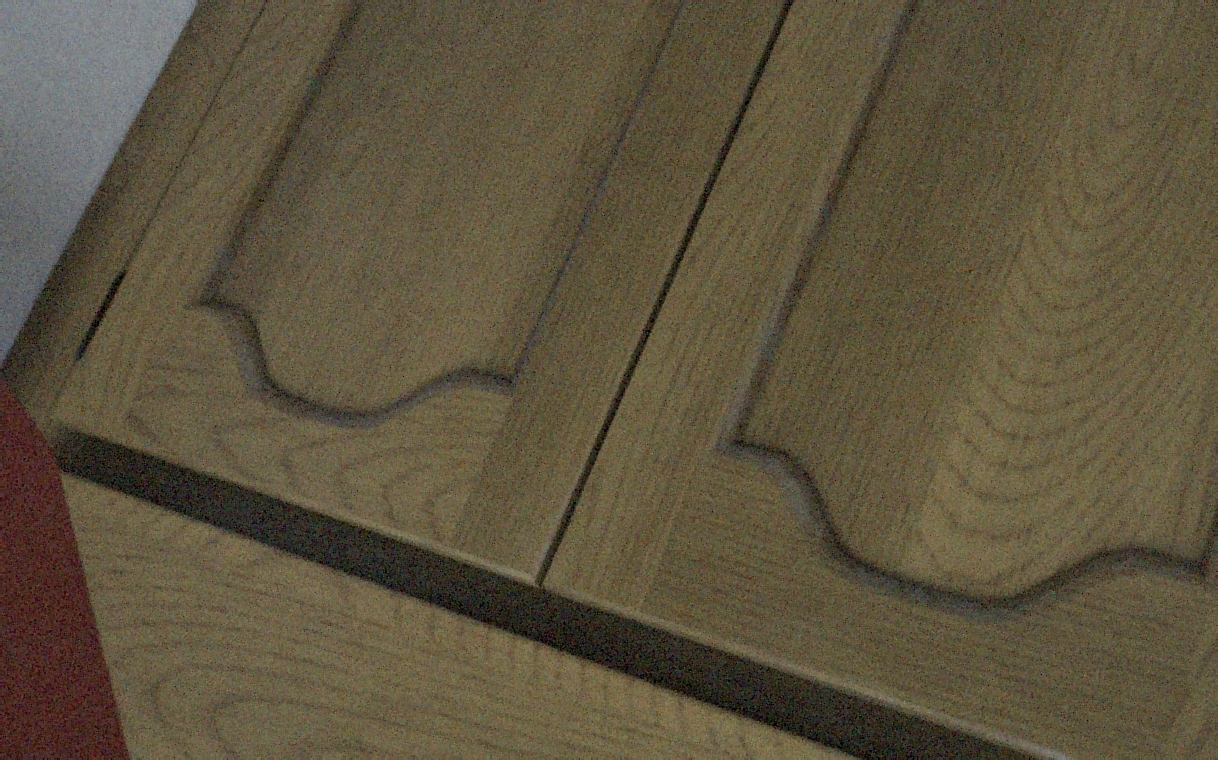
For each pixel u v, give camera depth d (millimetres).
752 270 850
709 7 933
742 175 876
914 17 886
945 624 734
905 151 853
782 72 894
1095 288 781
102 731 85
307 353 955
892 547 768
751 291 845
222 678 874
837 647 749
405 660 834
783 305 839
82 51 1073
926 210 834
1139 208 789
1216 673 681
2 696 72
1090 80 828
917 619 740
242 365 960
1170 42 819
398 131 999
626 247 887
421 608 843
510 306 911
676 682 796
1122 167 802
